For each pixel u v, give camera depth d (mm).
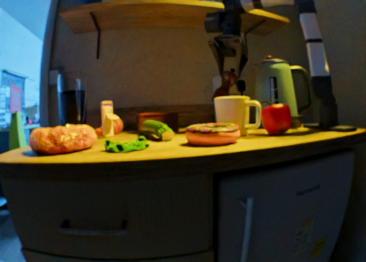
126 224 304
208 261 353
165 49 852
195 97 888
